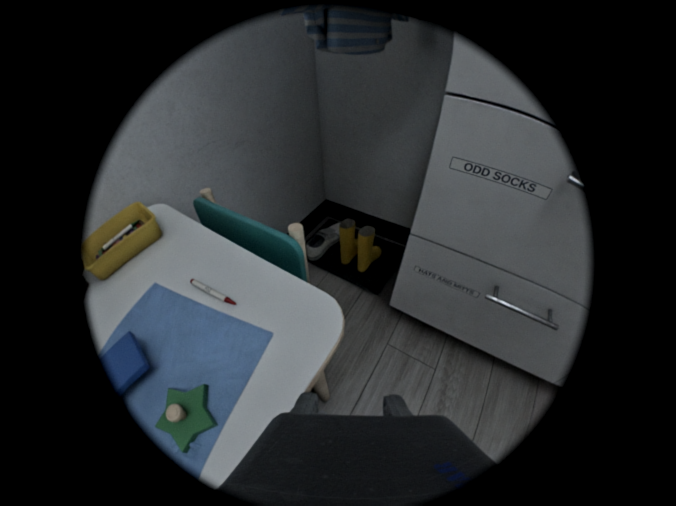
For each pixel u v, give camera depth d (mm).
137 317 287
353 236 895
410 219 989
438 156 372
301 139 860
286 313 291
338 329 275
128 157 409
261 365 248
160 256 367
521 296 452
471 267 482
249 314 291
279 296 308
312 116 856
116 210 429
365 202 1065
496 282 468
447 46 515
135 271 346
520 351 556
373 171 932
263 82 614
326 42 347
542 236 351
